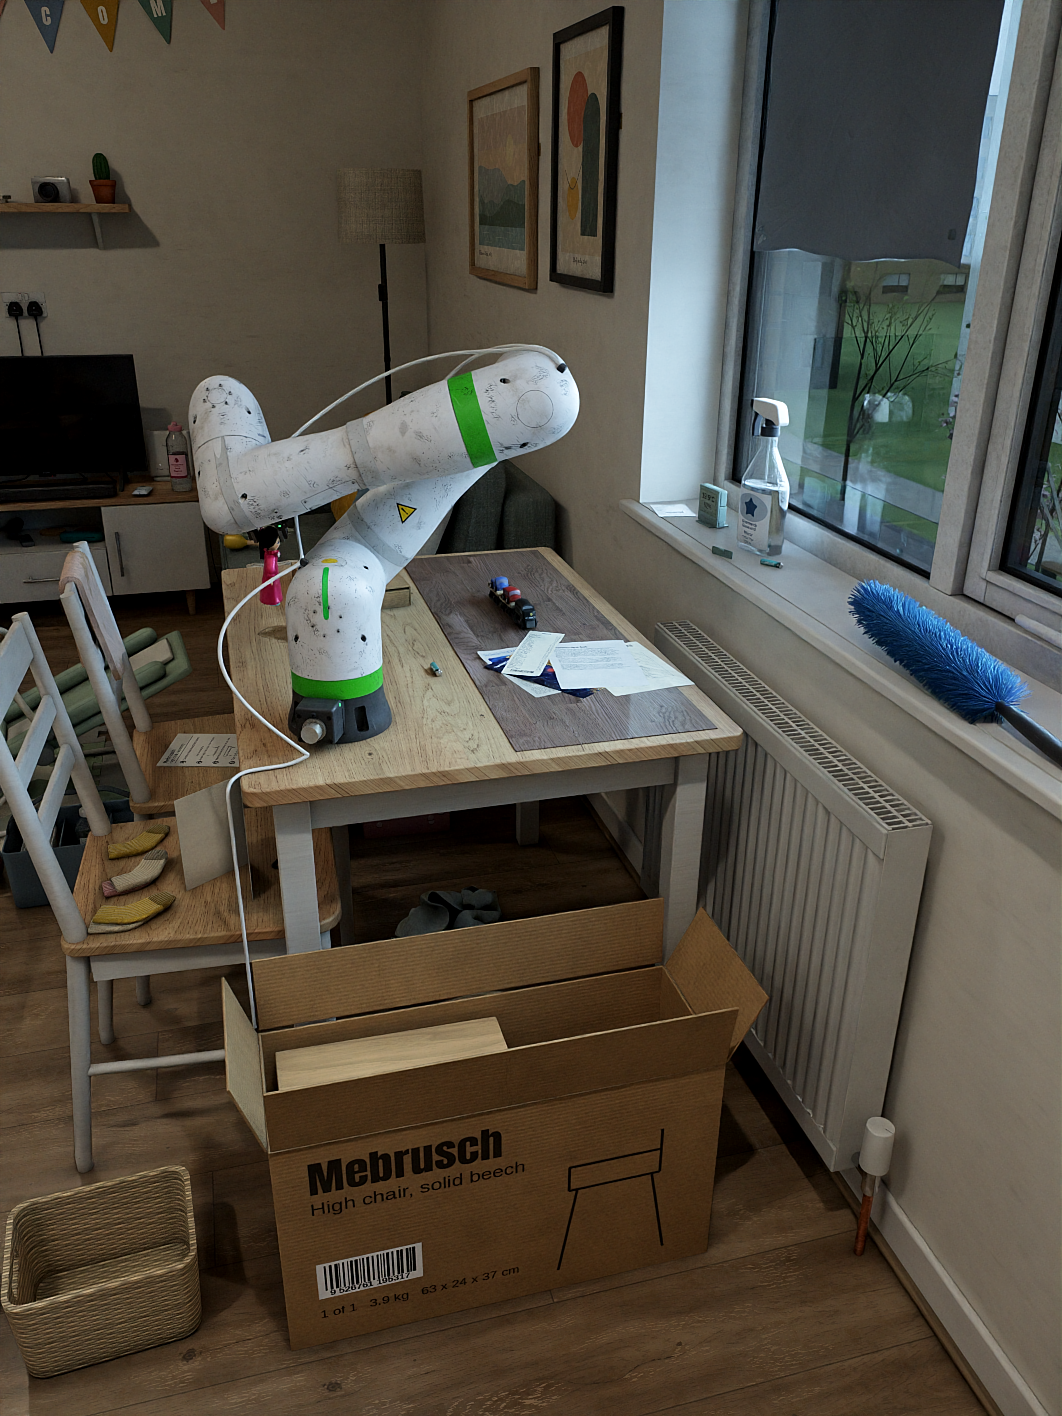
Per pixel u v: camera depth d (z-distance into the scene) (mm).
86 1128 1829
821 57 1916
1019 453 1581
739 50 2145
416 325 4540
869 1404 1511
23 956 2396
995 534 1626
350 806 1620
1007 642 1597
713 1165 1654
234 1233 1755
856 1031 1594
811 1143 1918
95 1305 1504
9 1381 1533
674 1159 1627
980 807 1423
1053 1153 1357
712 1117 1613
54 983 2314
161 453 4332
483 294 3607
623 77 2301
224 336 4366
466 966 1685
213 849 1827
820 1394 1524
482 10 3270
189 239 4200
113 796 3023
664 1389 1529
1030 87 1443
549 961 1722
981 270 1569
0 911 2547
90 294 4186
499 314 3441
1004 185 1507
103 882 1811
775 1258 1720
